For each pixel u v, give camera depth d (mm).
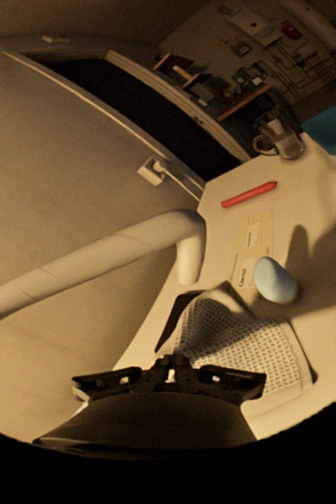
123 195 520
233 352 119
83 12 740
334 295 98
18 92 466
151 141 684
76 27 916
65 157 471
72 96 591
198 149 1824
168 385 61
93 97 632
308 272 152
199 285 293
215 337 164
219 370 71
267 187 324
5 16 358
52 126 489
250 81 1081
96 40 1099
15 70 493
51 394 160
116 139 605
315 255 159
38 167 417
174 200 623
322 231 171
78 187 456
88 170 494
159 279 461
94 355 279
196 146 1807
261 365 93
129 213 505
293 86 1833
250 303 188
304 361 59
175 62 1397
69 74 1561
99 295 364
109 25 1123
